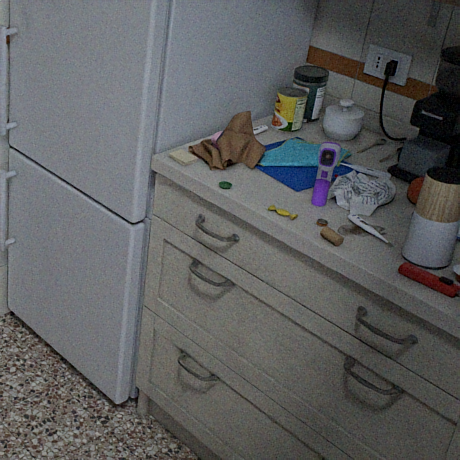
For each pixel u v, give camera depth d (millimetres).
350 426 1935
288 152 2178
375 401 1857
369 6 2240
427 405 1754
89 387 2744
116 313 2476
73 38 2284
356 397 1896
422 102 2002
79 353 2709
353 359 1861
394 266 1754
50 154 2530
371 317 1792
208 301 2205
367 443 1909
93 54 2233
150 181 2280
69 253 2595
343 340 1869
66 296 2679
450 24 2084
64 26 2303
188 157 2150
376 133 2298
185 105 2214
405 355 1751
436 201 1687
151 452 2511
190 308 2273
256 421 2185
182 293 2282
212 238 2115
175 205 2194
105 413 2644
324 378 1956
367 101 2318
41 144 2555
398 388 1785
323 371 1952
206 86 2231
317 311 1905
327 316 1886
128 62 2127
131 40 2096
